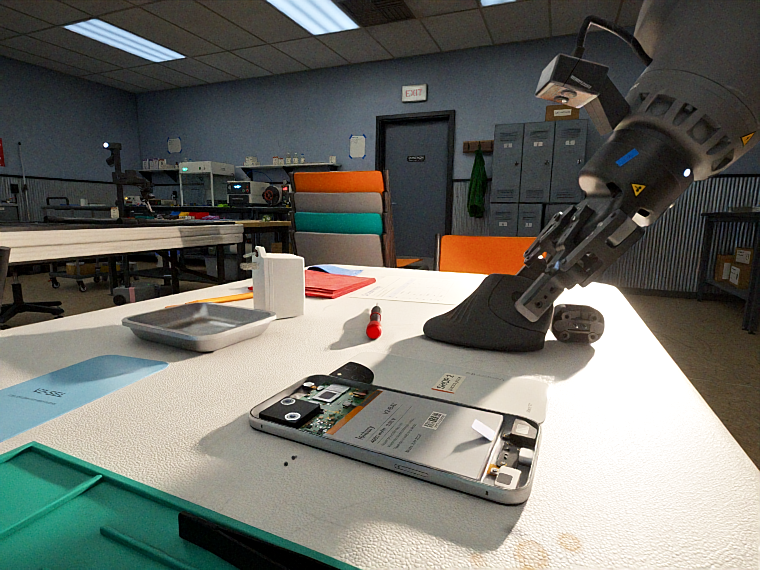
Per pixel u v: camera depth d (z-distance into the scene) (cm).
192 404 26.5
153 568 14.1
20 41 497.6
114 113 683.9
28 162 579.2
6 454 19.9
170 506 16.9
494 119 499.1
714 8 31.0
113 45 504.9
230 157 657.2
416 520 16.8
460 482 18.3
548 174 435.8
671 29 33.9
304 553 14.4
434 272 86.6
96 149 662.0
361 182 140.1
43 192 597.3
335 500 17.9
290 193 149.8
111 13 421.3
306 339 40.2
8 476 18.7
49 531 15.6
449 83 513.2
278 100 609.4
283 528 16.2
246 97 629.9
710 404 196.2
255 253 47.4
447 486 18.6
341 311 51.6
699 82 30.8
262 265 46.0
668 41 34.0
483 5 395.1
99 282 494.9
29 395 27.3
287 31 459.2
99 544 15.0
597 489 18.8
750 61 29.7
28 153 578.4
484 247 138.8
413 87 526.4
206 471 19.7
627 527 16.6
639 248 458.5
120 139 696.4
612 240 31.1
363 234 141.5
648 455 21.5
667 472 20.1
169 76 620.9
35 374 30.9
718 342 293.1
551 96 36.6
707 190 428.2
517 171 447.0
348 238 143.5
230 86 638.3
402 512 17.2
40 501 17.2
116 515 16.5
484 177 501.4
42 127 591.5
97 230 150.0
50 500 17.3
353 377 30.5
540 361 35.1
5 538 15.2
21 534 15.4
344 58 536.2
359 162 574.0
